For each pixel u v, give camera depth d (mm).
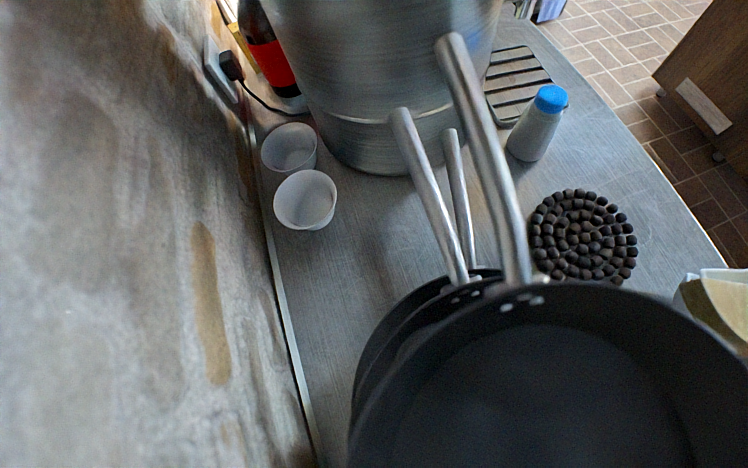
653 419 150
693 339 132
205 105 364
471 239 307
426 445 163
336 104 314
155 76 266
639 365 161
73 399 111
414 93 284
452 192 324
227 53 420
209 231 288
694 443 140
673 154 1314
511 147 418
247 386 253
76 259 136
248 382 256
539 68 474
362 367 291
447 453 160
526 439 157
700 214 1190
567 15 1761
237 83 525
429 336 144
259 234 413
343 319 373
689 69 1181
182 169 273
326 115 348
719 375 127
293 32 243
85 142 162
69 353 117
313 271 401
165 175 237
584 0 1804
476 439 161
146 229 197
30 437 90
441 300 227
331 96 304
